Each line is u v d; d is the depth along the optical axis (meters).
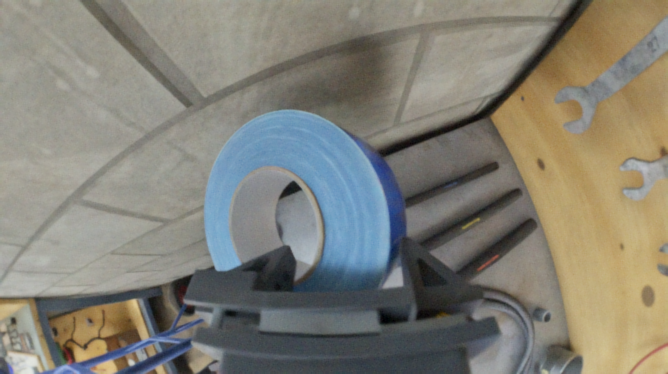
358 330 0.070
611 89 0.139
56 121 0.084
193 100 0.160
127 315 0.856
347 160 0.121
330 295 0.079
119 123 0.128
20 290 0.214
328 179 0.126
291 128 0.136
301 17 0.130
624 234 0.188
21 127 0.060
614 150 0.185
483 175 0.405
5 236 0.095
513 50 0.246
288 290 0.122
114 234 0.282
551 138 0.301
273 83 0.181
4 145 0.052
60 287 0.361
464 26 0.188
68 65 0.064
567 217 0.310
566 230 0.318
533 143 0.347
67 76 0.069
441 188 0.395
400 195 0.147
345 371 0.060
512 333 0.343
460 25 0.186
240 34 0.123
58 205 0.145
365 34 0.164
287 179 0.181
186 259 0.688
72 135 0.103
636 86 0.120
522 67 0.305
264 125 0.145
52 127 0.084
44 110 0.070
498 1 0.153
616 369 0.164
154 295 0.996
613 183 0.199
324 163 0.127
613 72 0.127
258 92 0.184
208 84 0.149
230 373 0.059
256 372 0.060
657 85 0.089
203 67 0.133
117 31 0.074
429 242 0.371
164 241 0.425
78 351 0.767
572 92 0.196
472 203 0.403
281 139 0.139
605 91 0.148
